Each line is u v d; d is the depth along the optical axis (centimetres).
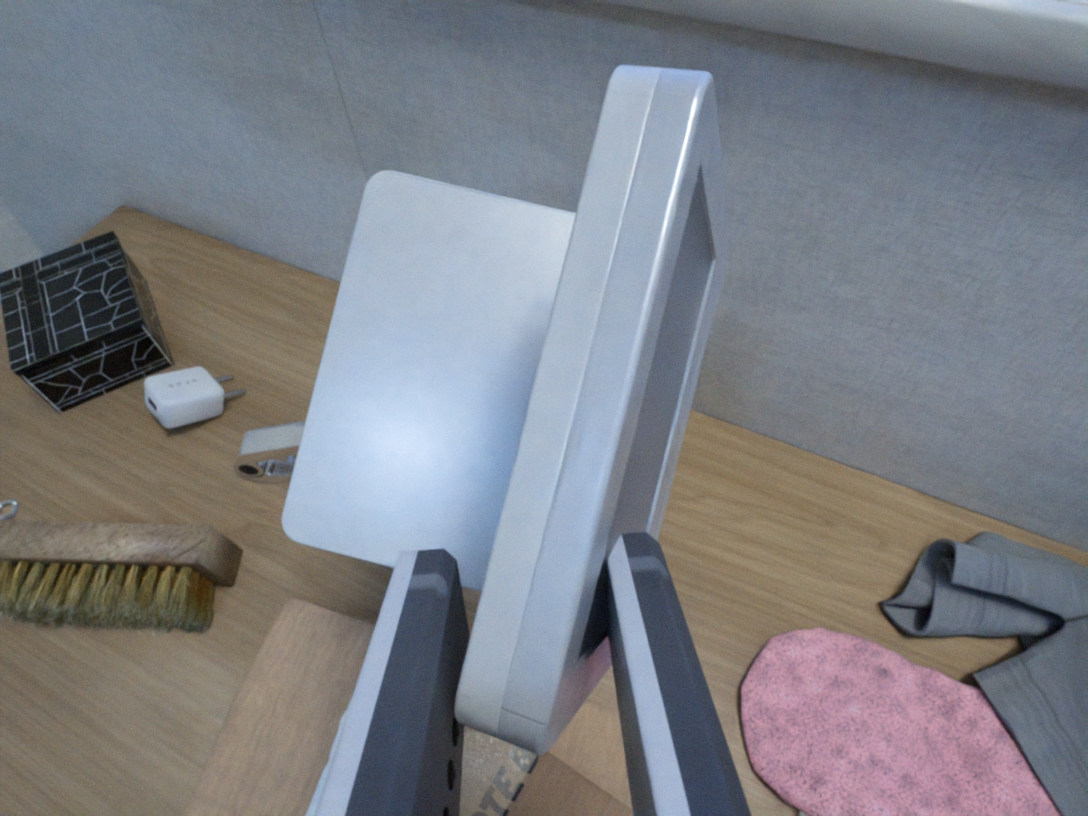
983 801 32.0
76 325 48.6
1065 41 22.1
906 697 35.3
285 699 36.2
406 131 40.9
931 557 40.0
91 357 48.9
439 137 40.0
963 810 32.0
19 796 35.8
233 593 41.8
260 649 37.8
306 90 42.2
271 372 51.9
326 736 35.1
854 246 32.7
